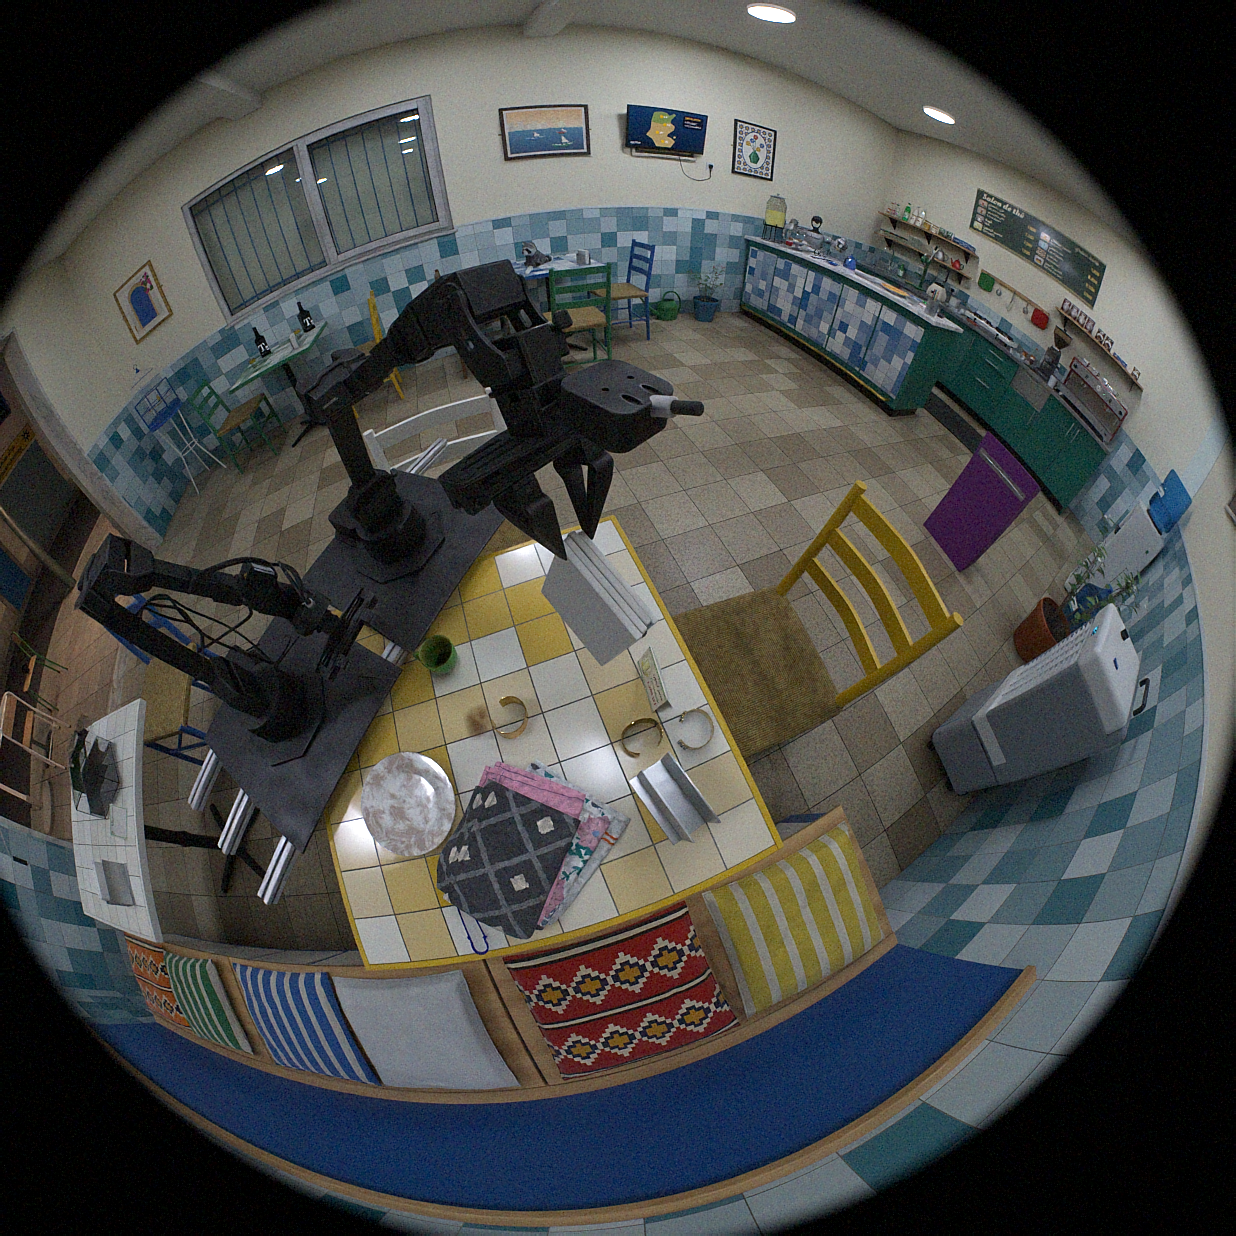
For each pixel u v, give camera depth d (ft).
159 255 2.710
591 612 1.143
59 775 2.986
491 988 1.939
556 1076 1.480
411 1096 1.197
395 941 1.356
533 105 4.007
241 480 7.563
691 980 1.815
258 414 8.191
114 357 3.717
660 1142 0.681
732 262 9.320
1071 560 5.147
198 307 4.706
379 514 2.184
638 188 6.751
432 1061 1.346
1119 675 1.177
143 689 3.029
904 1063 0.548
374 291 7.164
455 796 1.779
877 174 5.751
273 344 6.882
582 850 1.548
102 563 0.664
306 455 7.634
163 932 2.169
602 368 0.617
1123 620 2.466
